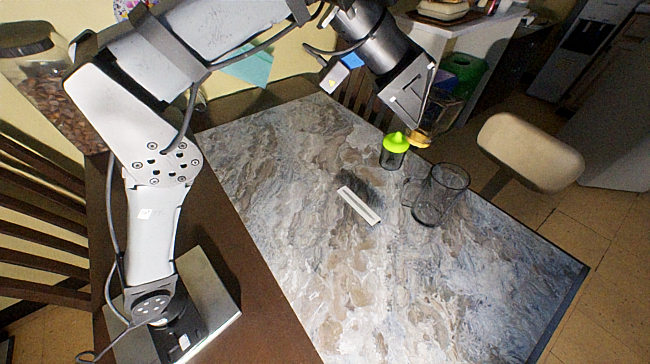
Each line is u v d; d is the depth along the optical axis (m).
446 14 1.185
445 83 1.527
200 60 0.198
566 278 0.501
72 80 0.150
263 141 0.814
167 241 0.302
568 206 1.578
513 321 0.445
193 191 0.662
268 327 0.439
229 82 1.031
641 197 1.636
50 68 0.697
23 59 0.657
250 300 0.470
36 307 1.125
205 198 0.646
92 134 0.727
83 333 1.066
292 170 0.718
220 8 0.183
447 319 0.447
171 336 0.399
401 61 0.295
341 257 0.529
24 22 0.621
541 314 0.454
